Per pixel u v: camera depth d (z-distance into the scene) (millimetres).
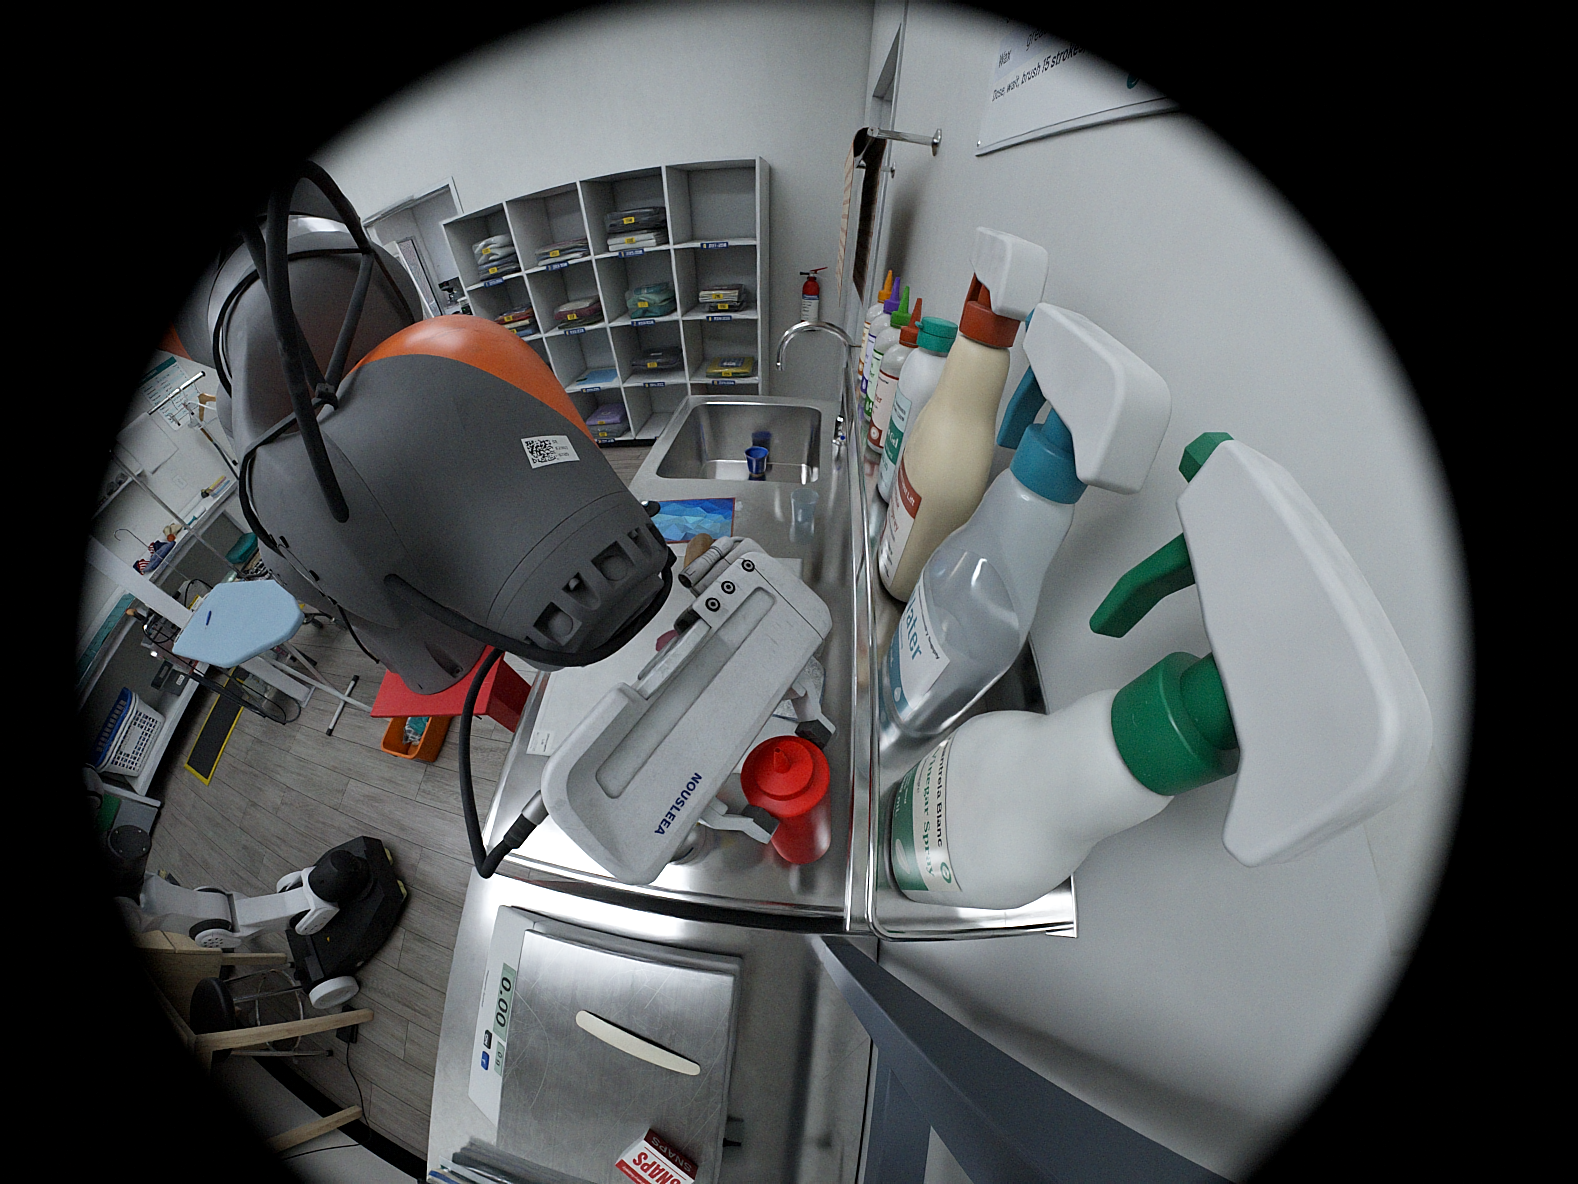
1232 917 75
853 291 1520
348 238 91
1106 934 130
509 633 153
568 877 493
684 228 1503
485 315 1734
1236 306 66
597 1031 319
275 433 77
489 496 127
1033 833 110
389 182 977
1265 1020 51
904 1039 161
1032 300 131
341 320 107
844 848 527
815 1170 301
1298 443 60
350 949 879
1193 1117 55
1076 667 187
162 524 1163
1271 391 65
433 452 110
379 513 104
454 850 1266
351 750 1436
